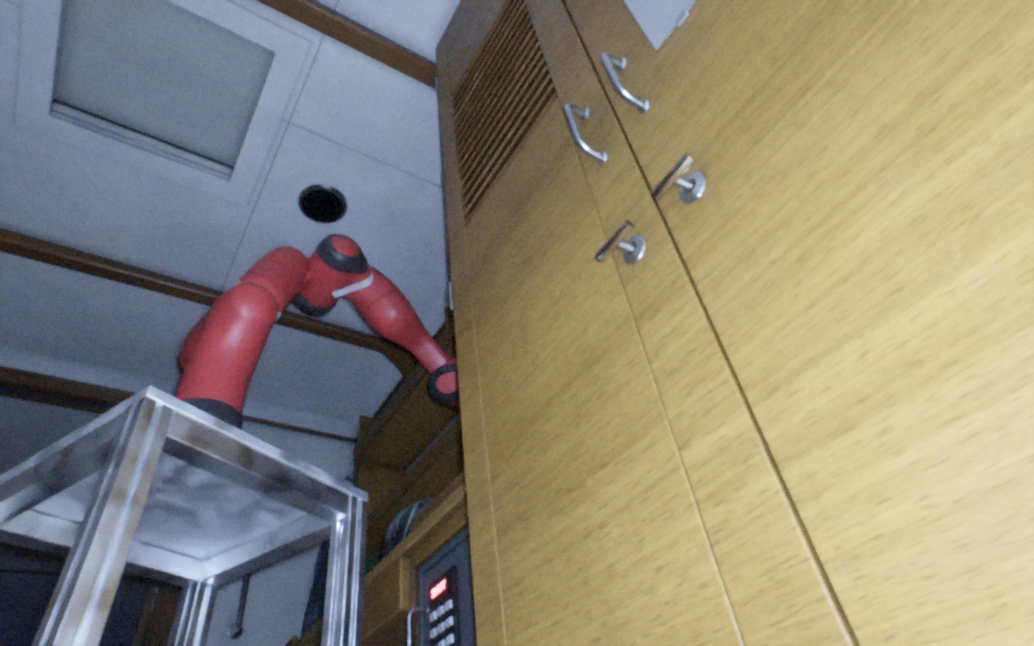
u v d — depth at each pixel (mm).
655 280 614
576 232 773
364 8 1706
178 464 879
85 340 2507
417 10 1725
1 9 1618
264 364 2738
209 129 1951
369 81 1858
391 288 1489
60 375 2588
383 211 2212
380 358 2797
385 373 2878
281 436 2954
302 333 2621
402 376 2824
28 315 2377
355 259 1413
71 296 2332
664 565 497
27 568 3873
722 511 465
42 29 1654
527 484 699
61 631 579
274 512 1013
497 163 1067
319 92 1865
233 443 842
